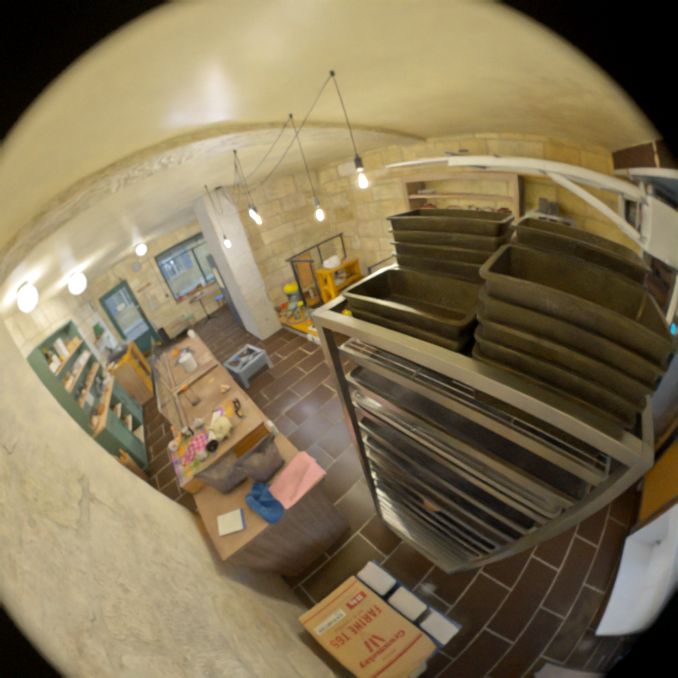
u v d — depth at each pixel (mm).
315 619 785
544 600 719
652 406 633
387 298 566
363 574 1043
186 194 2103
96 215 995
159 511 801
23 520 138
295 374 3203
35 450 296
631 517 677
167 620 340
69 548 235
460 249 397
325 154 2657
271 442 1101
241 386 3310
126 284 4492
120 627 184
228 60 289
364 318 489
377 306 436
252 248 3950
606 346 149
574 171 654
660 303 533
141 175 840
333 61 450
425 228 432
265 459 1069
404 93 831
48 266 983
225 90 491
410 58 411
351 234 4537
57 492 310
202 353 2397
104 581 265
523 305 216
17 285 649
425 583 1173
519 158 965
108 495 544
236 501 1056
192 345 2658
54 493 296
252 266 3537
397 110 1164
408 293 537
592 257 202
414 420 485
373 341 394
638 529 499
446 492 610
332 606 835
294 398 2861
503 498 383
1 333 239
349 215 4231
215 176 1943
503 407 322
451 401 366
